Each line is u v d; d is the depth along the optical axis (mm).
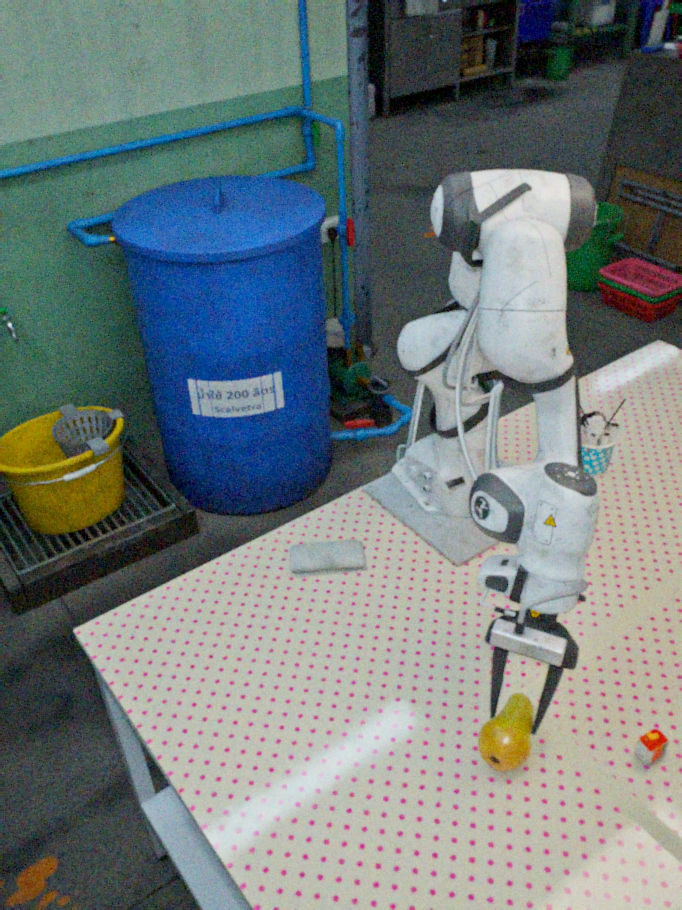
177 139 2561
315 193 2475
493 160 5507
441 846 1086
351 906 1030
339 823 1117
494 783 1155
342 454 2963
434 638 1366
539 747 1198
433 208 1133
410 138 5965
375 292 3994
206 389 2426
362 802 1140
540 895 1032
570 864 1062
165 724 1251
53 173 2426
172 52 2462
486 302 1069
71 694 2169
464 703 1262
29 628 2357
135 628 1406
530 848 1080
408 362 1403
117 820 1885
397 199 4990
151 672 1331
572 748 1194
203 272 2207
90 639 1390
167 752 1213
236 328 2309
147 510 2735
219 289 2236
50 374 2715
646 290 3560
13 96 2270
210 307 2266
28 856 1825
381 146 5838
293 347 2428
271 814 1130
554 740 1206
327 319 3292
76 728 2085
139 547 2537
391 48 6118
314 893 1044
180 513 2579
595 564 1489
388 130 6144
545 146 5707
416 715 1248
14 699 2162
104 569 2497
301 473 2692
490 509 1106
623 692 1268
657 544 1524
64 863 1809
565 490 1030
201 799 1152
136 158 2547
